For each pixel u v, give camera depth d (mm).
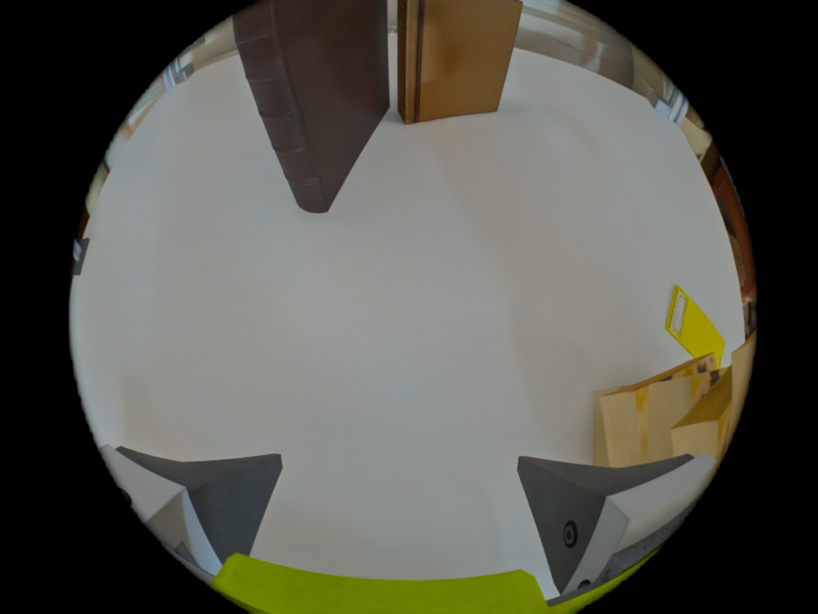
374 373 255
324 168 255
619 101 387
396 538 215
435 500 225
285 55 139
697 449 103
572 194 312
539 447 238
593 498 56
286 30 123
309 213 297
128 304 265
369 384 252
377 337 263
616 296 279
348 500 224
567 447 238
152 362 249
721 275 295
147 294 269
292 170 238
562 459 235
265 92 160
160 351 252
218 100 364
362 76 243
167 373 247
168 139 343
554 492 77
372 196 303
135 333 256
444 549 212
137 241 289
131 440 221
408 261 283
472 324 268
